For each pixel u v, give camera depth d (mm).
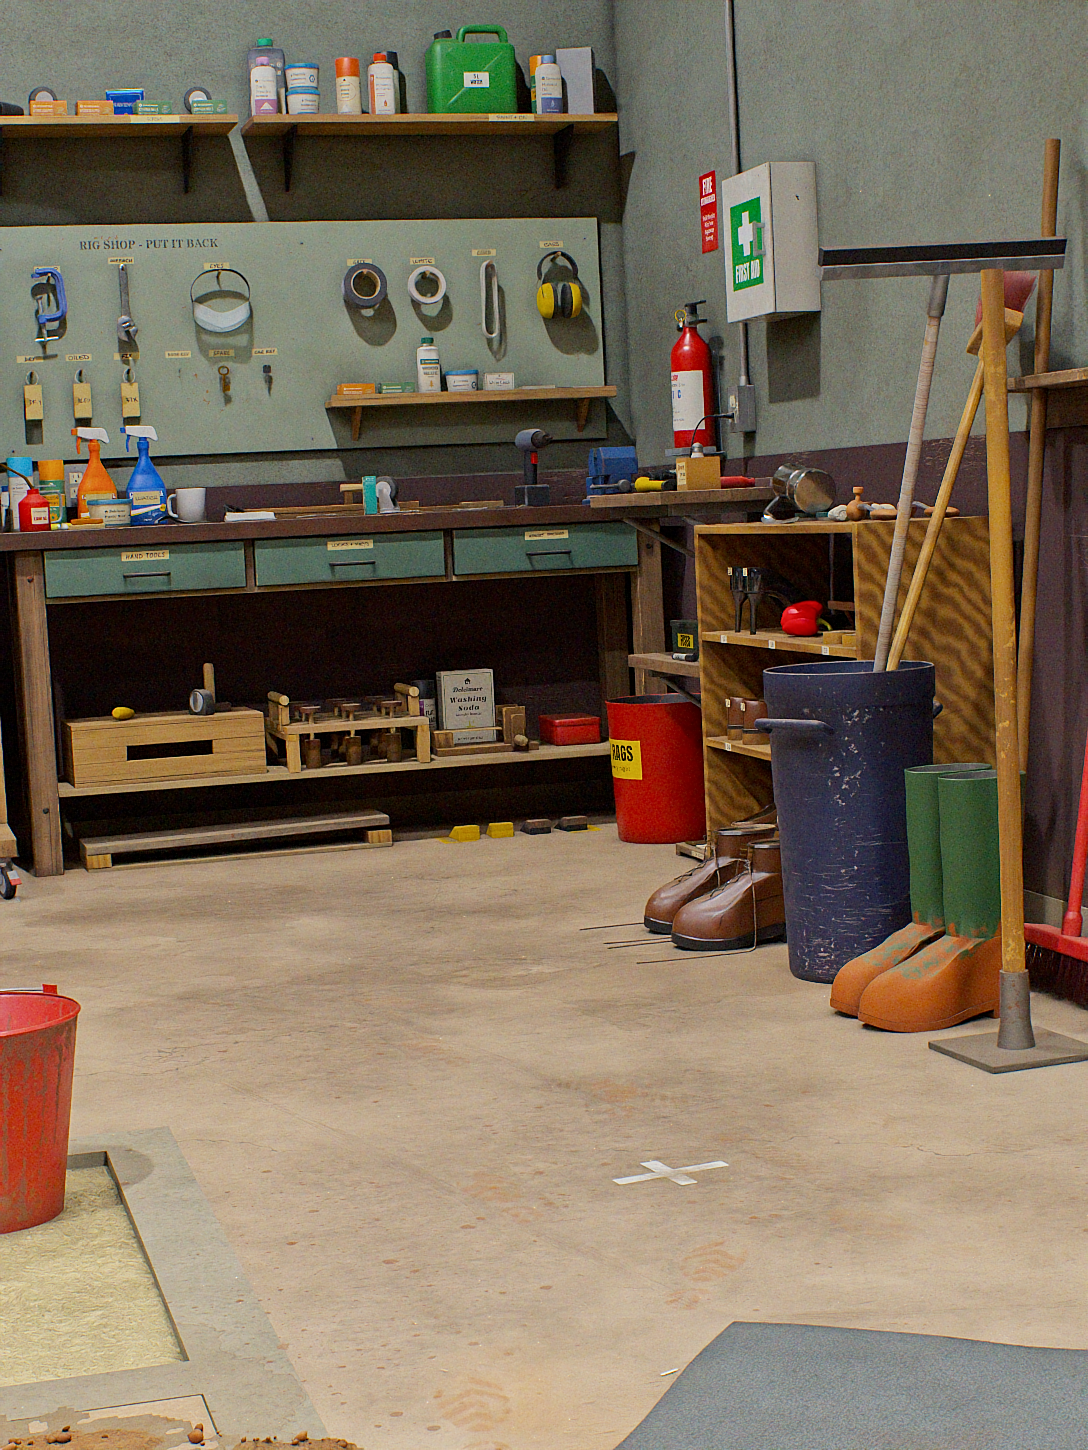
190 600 6551
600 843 6174
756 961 4495
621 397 6857
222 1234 2922
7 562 6306
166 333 6467
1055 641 4483
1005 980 3637
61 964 4807
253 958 4776
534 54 6711
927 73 4838
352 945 4870
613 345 6839
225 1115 3514
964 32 4665
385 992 4371
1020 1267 2651
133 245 6425
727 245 5681
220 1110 3545
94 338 6414
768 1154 3165
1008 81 4505
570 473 6825
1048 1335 2432
